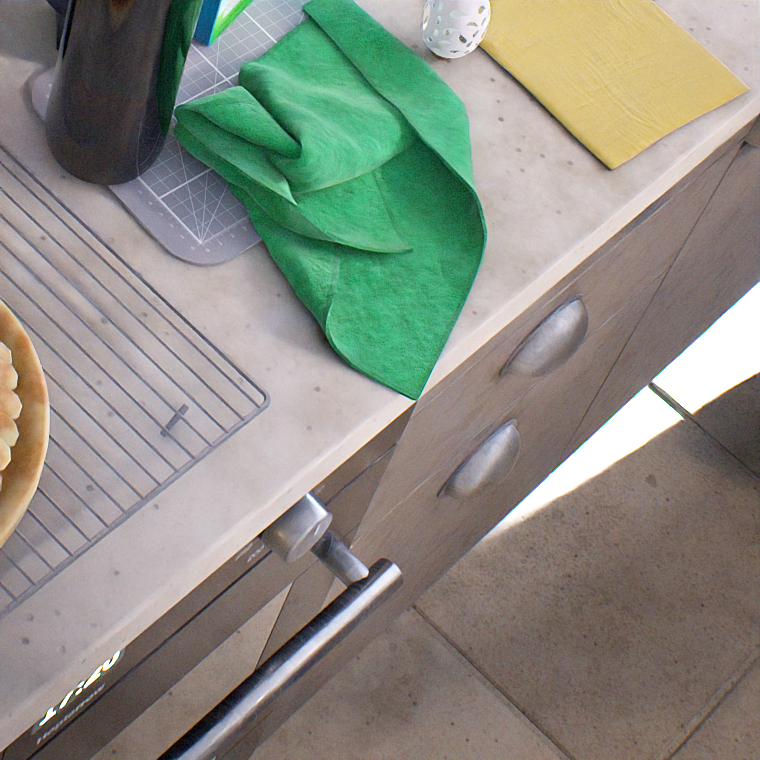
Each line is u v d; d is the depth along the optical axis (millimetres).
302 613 1520
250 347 1240
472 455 1747
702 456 2381
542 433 1945
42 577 1099
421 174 1350
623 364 2034
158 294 1230
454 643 2169
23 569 1119
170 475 1174
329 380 1236
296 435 1207
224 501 1169
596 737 2130
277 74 1356
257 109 1303
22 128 1316
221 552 1164
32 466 1119
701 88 1449
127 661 1230
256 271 1278
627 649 2202
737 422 2421
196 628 1306
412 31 1437
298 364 1239
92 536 1140
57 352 1189
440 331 1272
